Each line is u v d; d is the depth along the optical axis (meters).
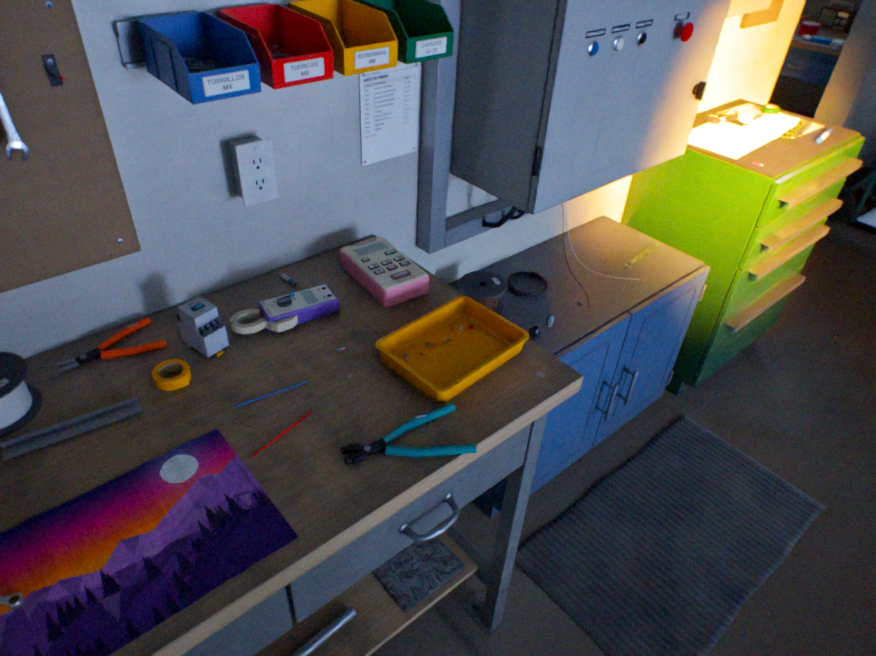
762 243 1.885
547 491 1.941
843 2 3.920
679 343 2.022
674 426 2.177
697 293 1.897
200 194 1.121
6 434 0.924
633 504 1.908
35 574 0.753
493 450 1.066
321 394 1.019
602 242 1.942
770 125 2.021
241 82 0.879
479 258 1.765
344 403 1.004
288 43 1.034
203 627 0.721
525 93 1.242
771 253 2.017
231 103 1.075
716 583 1.710
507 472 1.152
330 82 1.180
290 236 1.297
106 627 0.706
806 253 2.301
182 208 1.112
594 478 1.988
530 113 1.251
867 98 3.299
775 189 1.751
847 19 3.910
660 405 2.265
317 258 1.350
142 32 0.894
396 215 1.467
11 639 0.692
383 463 0.910
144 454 0.906
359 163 1.320
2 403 0.913
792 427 2.202
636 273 1.805
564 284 1.744
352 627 1.364
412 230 1.528
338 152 1.271
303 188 1.259
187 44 0.962
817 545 1.824
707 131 2.018
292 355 1.093
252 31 0.904
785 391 2.351
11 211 0.922
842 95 3.206
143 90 0.974
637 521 1.860
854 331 2.672
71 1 0.843
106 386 1.014
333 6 1.085
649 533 1.828
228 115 1.082
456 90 1.389
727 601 1.670
